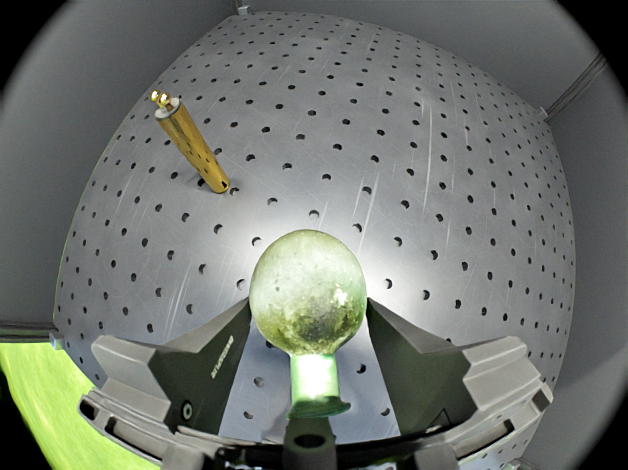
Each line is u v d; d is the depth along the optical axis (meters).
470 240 0.266
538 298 0.249
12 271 0.109
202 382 0.065
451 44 0.358
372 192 0.276
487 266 0.259
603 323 0.134
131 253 0.251
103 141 0.278
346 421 0.214
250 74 0.325
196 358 0.064
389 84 0.327
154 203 0.267
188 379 0.058
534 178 0.302
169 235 0.258
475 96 0.341
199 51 0.354
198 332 0.078
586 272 0.223
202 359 0.068
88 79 0.168
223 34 0.372
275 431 0.208
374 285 0.251
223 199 0.269
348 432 0.210
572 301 0.246
